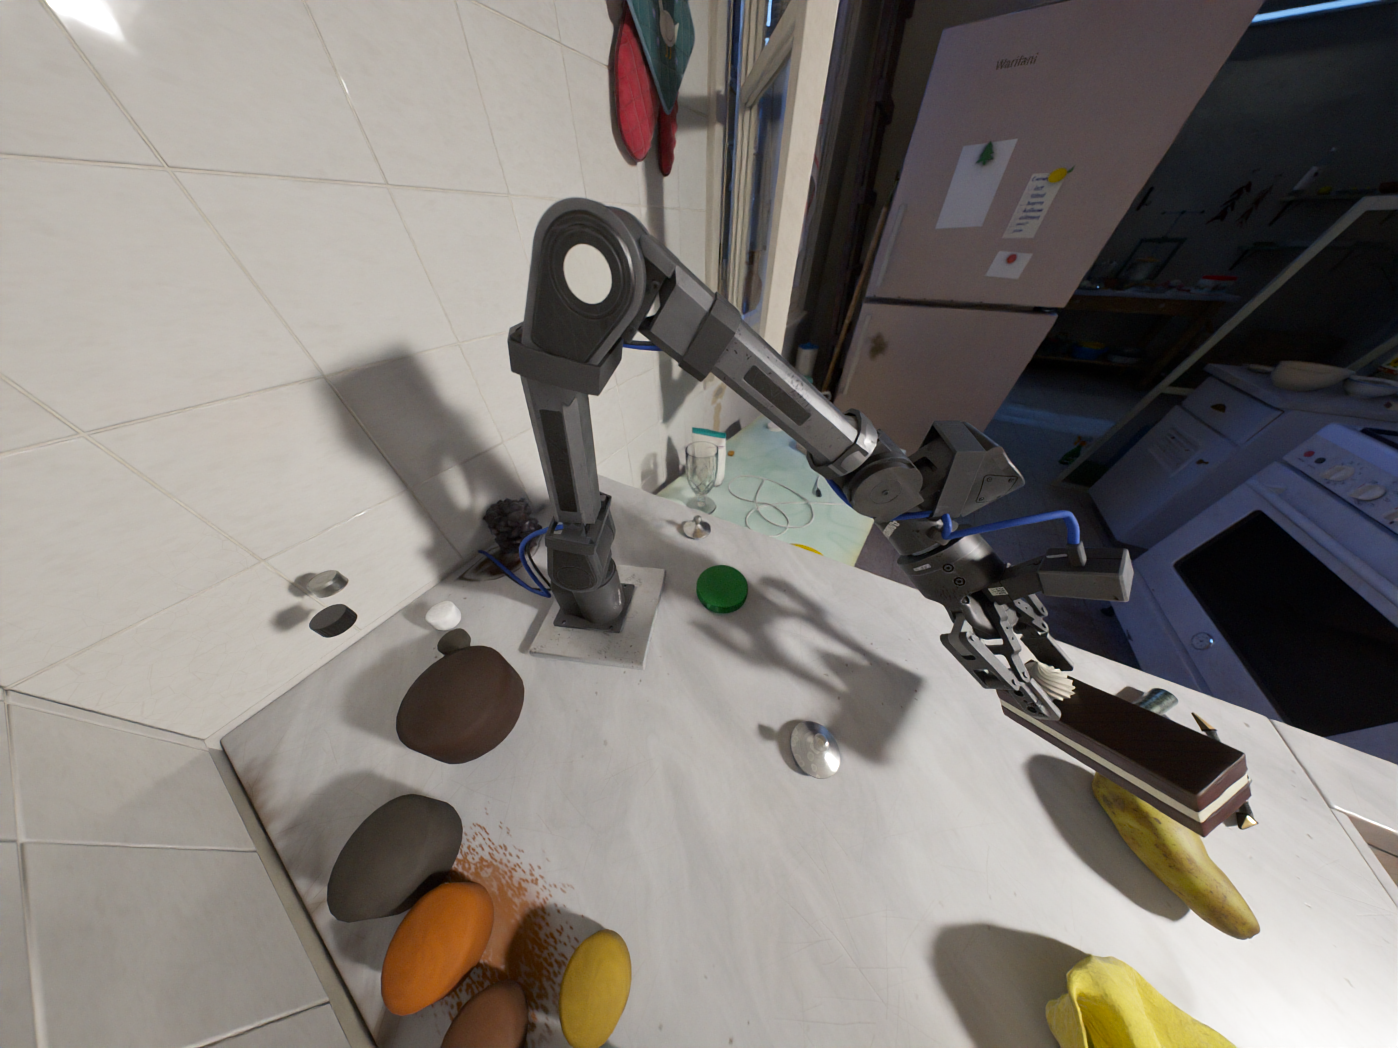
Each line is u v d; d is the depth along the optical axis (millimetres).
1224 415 1409
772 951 253
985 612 297
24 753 225
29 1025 142
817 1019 231
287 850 299
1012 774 334
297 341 321
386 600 466
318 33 278
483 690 324
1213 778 213
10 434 225
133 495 272
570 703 389
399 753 354
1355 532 820
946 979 243
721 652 434
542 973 247
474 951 237
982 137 1060
